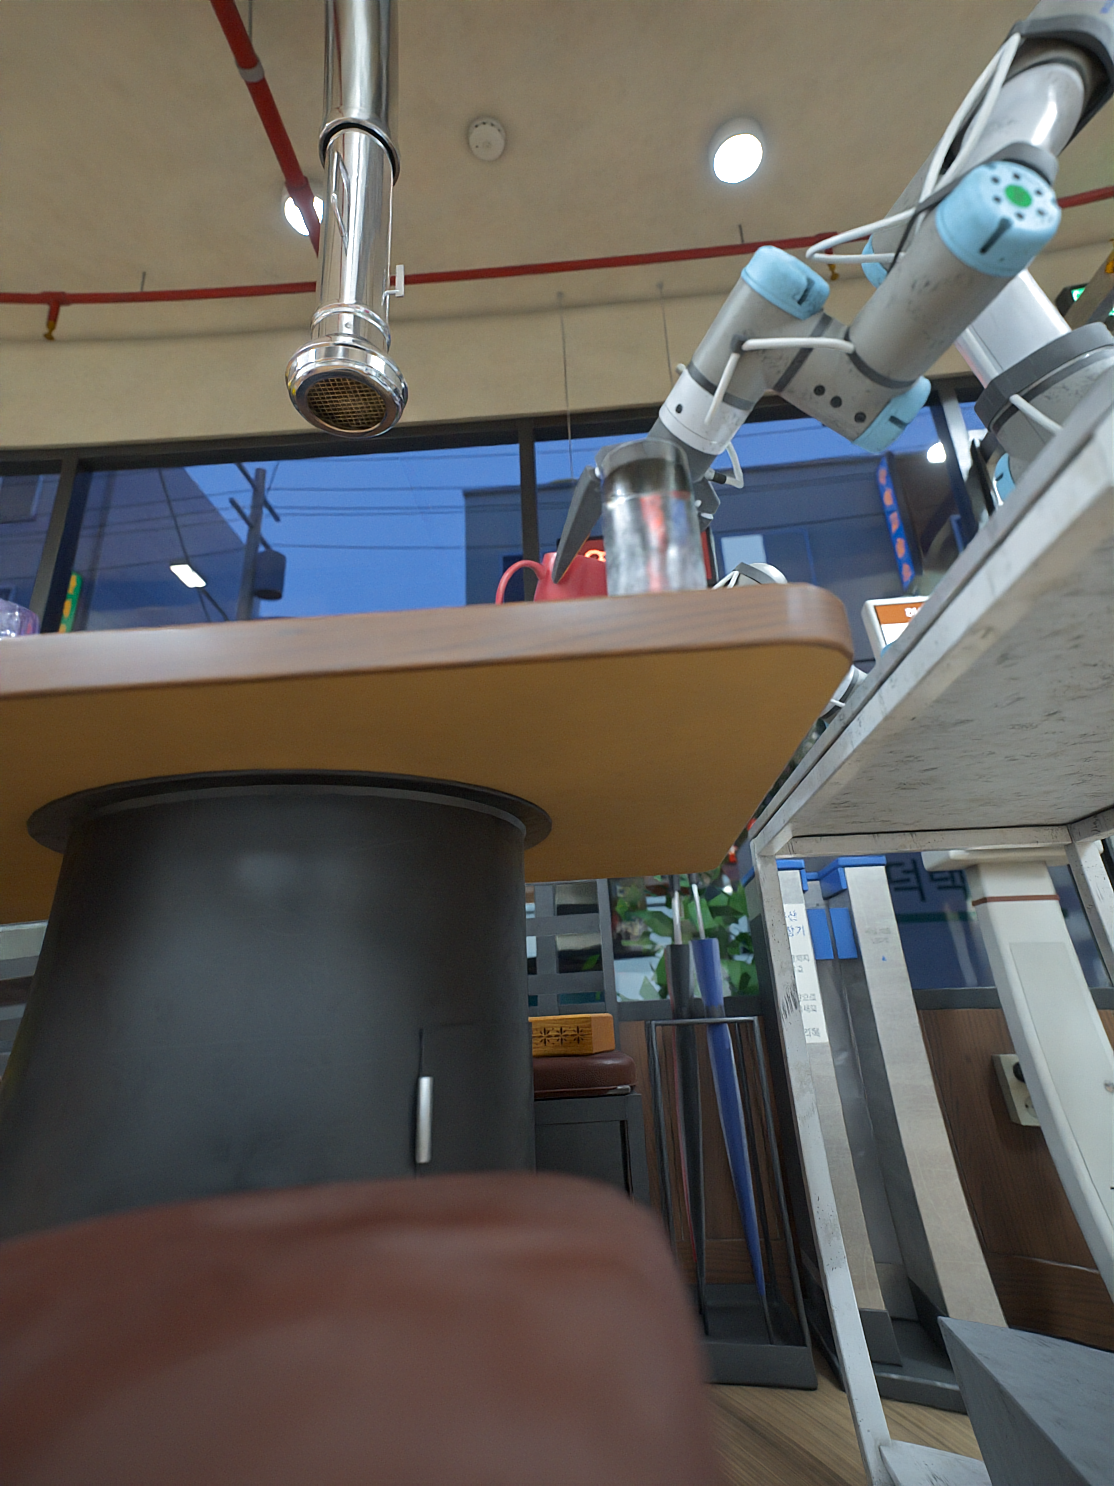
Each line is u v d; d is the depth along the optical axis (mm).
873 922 1693
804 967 1666
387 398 1044
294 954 591
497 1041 663
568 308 2854
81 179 2421
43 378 2856
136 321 2845
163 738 538
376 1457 113
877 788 915
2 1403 168
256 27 2099
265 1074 558
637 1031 1922
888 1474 909
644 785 714
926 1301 1540
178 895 604
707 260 2714
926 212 554
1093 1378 805
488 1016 665
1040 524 398
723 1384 1409
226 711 500
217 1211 258
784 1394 1389
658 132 2331
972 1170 1787
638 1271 178
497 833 740
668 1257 202
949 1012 1902
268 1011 573
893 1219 1651
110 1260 230
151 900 608
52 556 2587
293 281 2714
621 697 512
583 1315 148
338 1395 128
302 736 549
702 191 2495
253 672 460
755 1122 1836
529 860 1019
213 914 596
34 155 2379
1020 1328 1616
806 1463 1243
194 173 2393
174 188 2432
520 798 731
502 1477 107
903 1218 1590
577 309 2849
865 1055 1705
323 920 605
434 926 646
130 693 467
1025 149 509
